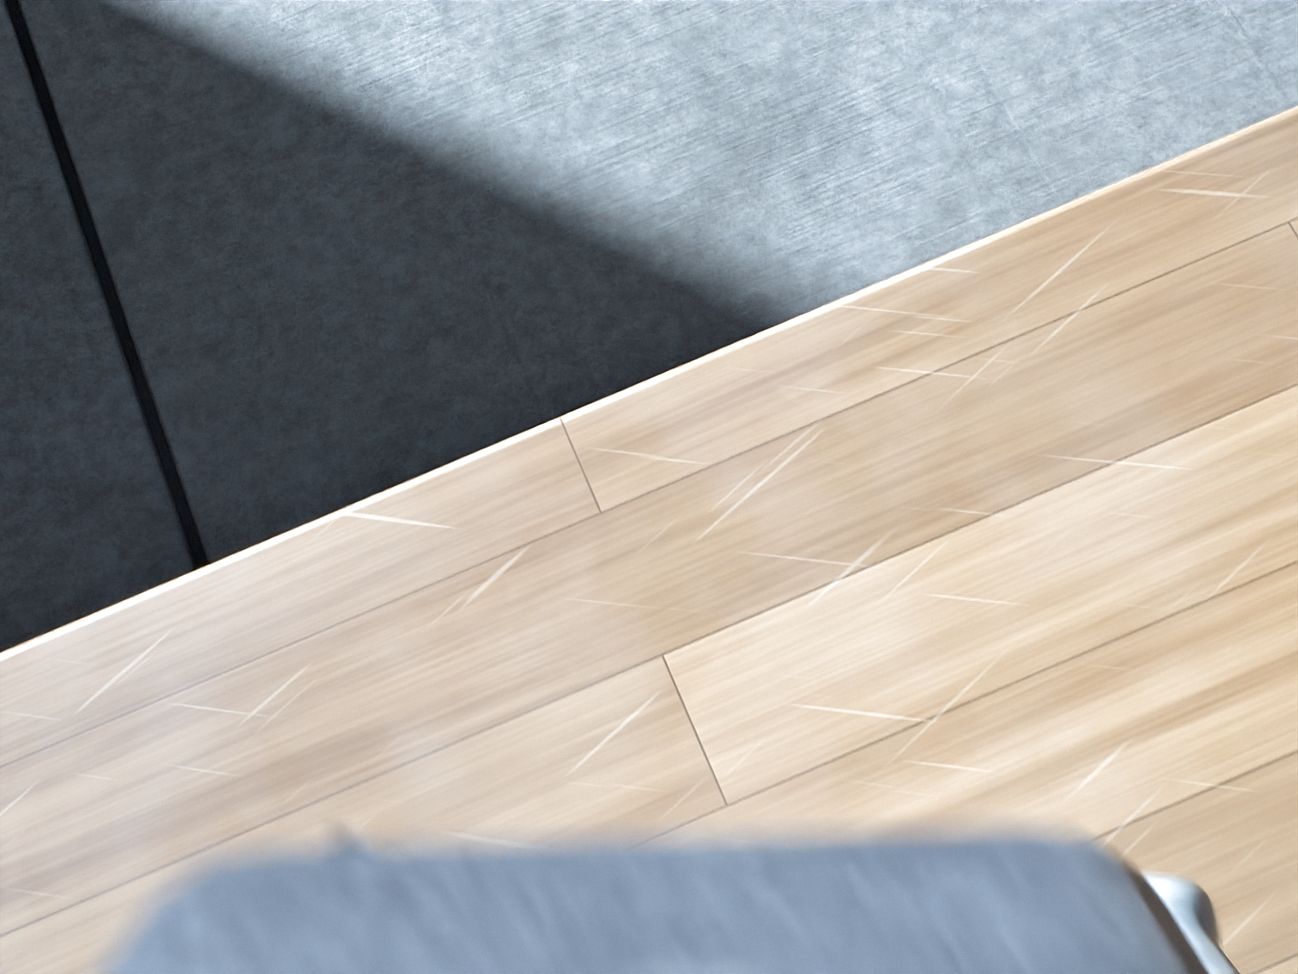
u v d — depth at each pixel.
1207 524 0.584
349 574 0.613
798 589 0.593
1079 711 0.569
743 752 0.577
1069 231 0.624
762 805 0.571
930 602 0.586
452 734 0.590
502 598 0.604
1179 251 0.617
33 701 0.611
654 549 0.603
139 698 0.607
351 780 0.589
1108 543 0.586
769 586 0.594
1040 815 0.560
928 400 0.609
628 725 0.584
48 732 0.607
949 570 0.589
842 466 0.605
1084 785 0.561
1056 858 0.051
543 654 0.596
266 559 0.618
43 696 0.611
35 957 0.582
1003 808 0.562
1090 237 0.622
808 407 0.614
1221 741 0.561
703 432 0.615
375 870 0.052
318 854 0.053
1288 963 0.537
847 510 0.600
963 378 0.610
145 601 0.618
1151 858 0.552
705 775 0.576
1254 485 0.586
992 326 0.615
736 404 0.617
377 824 0.583
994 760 0.567
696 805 0.573
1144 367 0.604
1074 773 0.563
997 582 0.586
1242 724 0.562
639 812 0.575
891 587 0.589
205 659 0.609
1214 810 0.554
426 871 0.051
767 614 0.591
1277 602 0.573
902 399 0.611
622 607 0.598
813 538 0.598
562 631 0.597
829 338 0.621
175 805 0.593
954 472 0.600
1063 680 0.573
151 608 0.617
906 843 0.052
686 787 0.576
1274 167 0.623
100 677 0.611
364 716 0.596
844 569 0.593
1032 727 0.569
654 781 0.577
